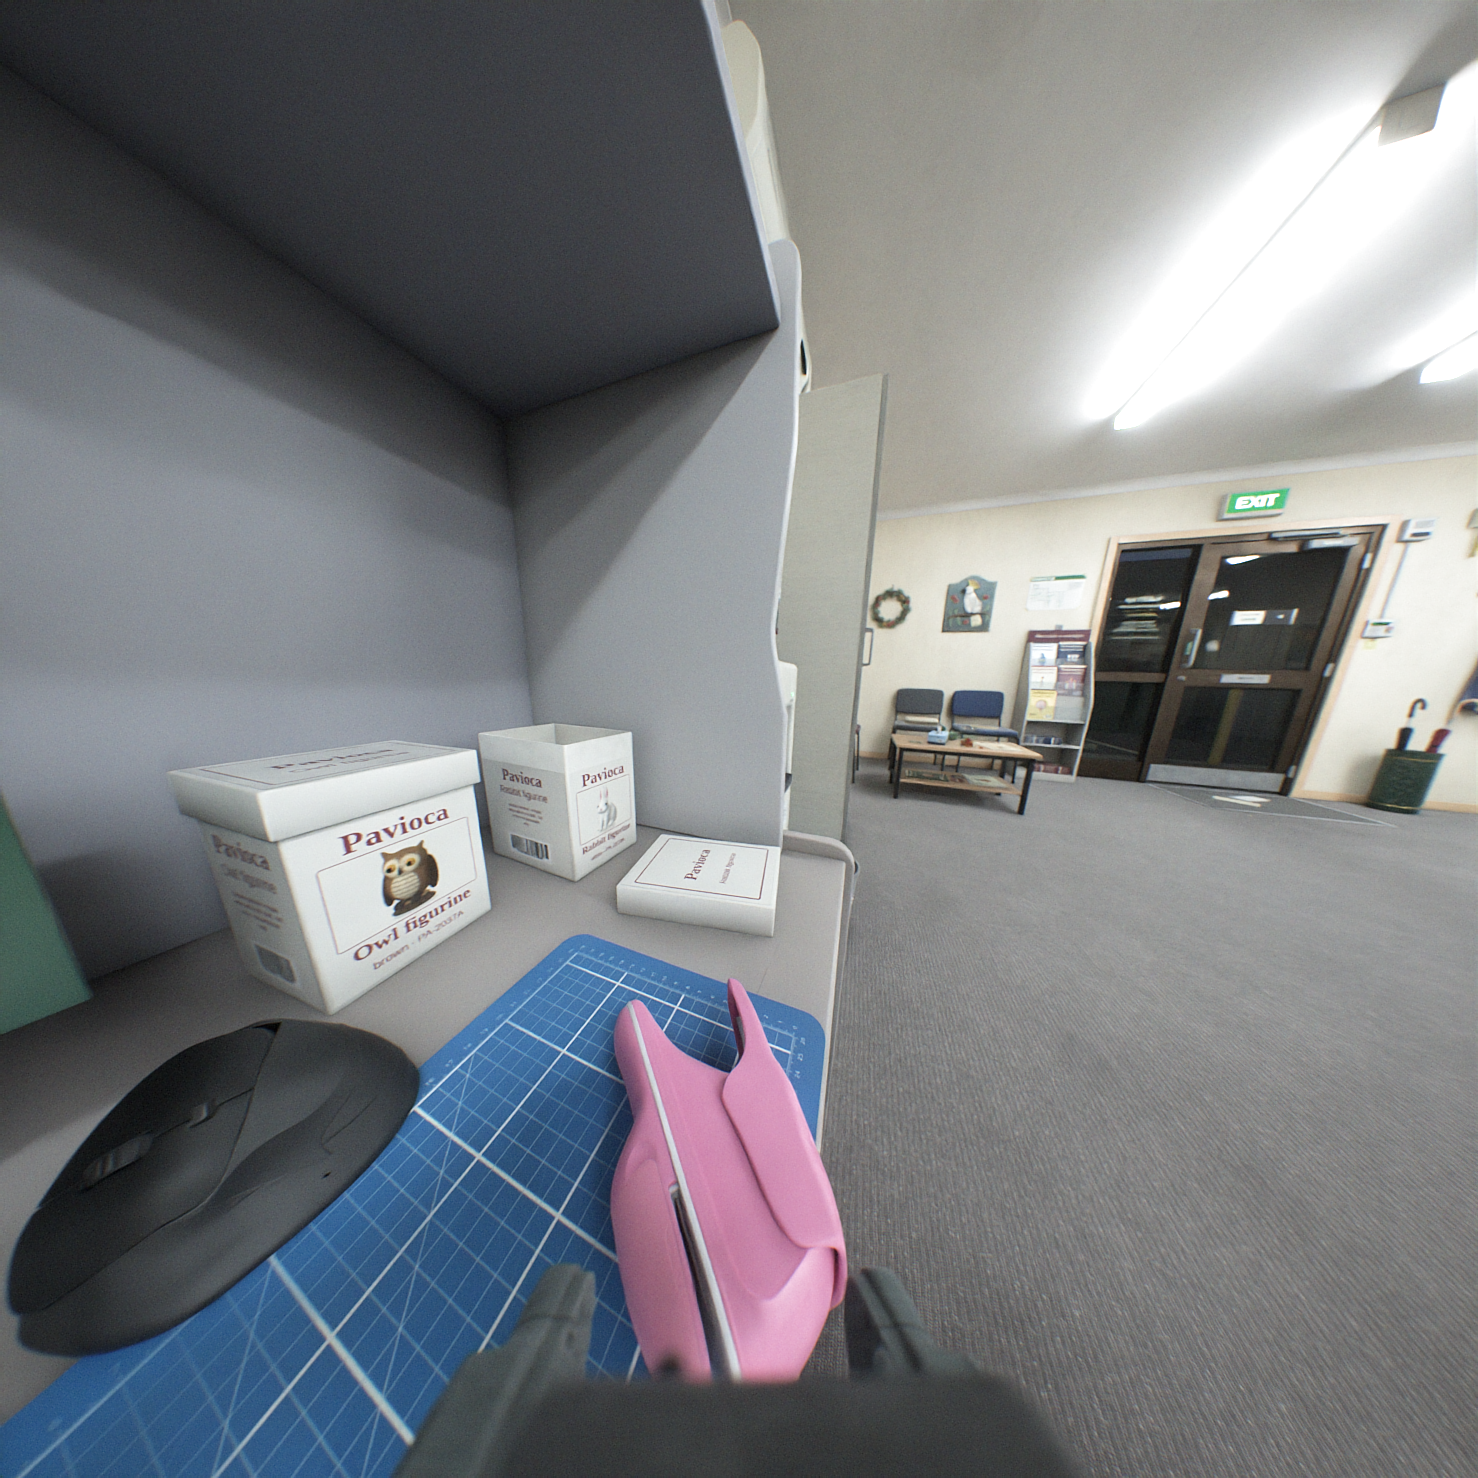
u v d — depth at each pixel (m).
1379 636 2.482
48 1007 0.110
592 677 0.494
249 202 0.243
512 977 0.252
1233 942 1.183
